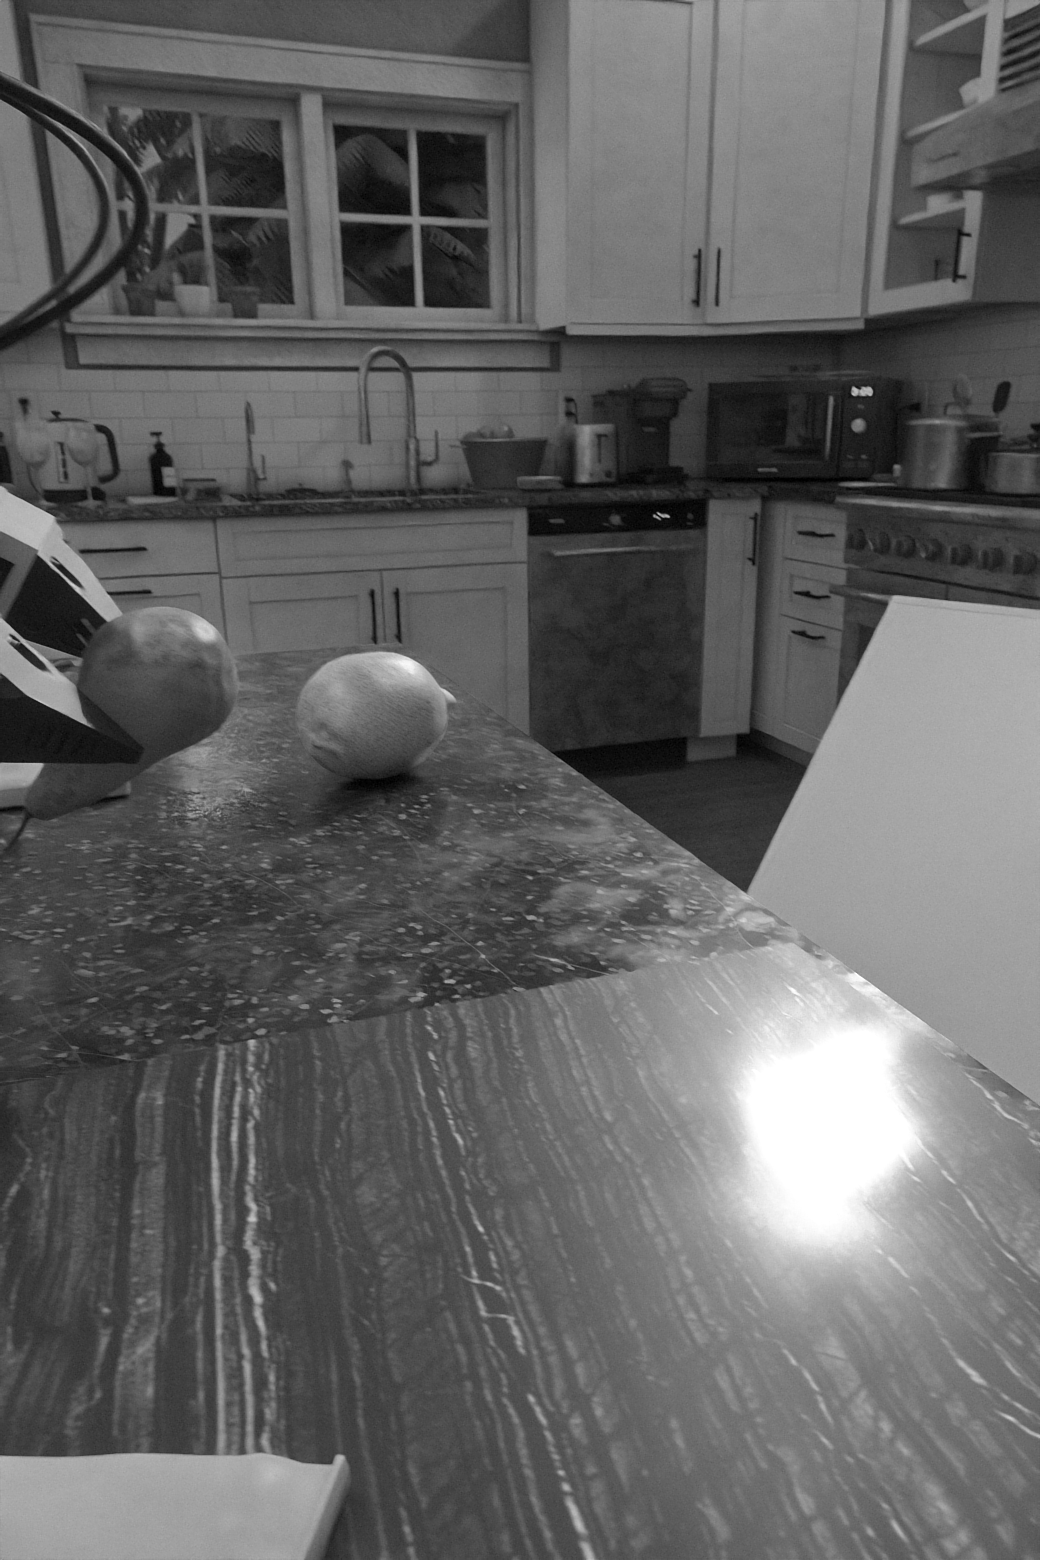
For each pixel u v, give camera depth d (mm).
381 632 3330
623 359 3944
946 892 1724
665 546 3490
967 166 2764
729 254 3579
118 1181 312
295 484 3701
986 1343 254
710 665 3724
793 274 3556
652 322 3613
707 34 3425
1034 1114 339
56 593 452
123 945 458
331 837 574
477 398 3816
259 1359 253
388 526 3257
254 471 3586
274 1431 235
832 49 3361
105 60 3216
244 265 3458
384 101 3510
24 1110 346
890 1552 209
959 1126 331
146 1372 250
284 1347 256
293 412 3637
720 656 3736
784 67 3404
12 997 418
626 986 414
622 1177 310
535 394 3877
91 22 3178
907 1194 302
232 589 3157
